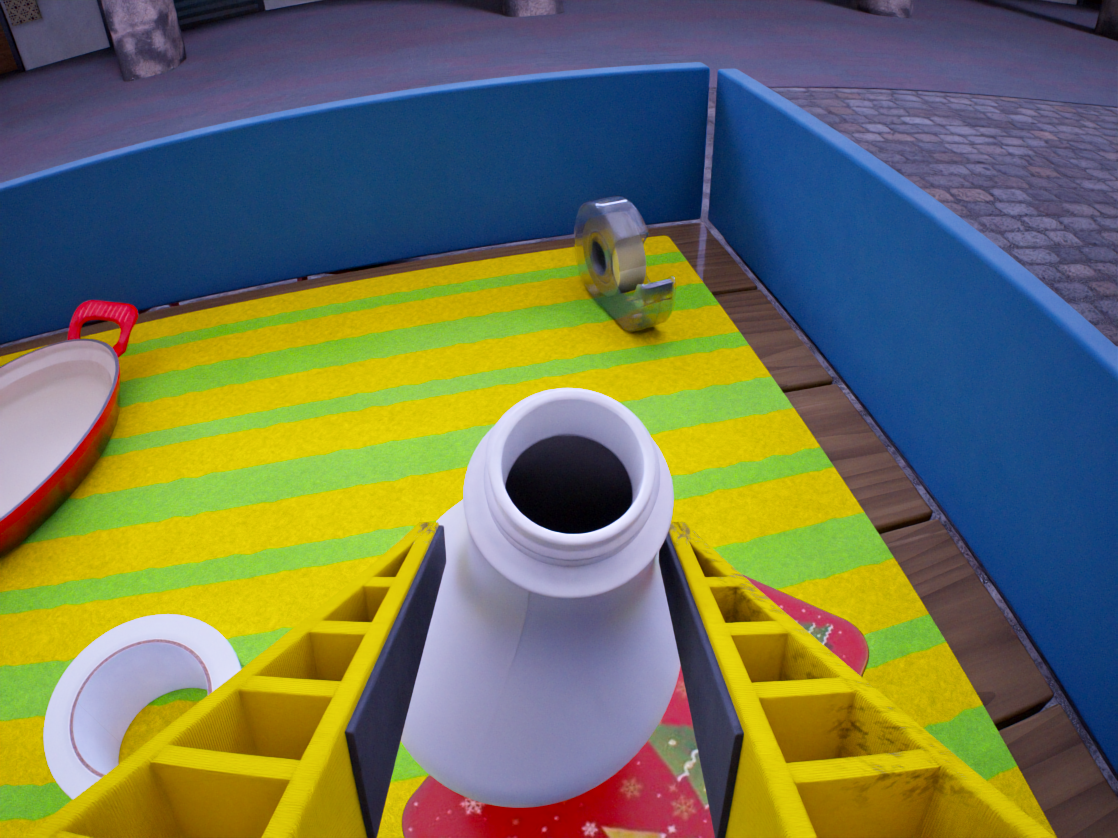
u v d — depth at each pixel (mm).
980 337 379
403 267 719
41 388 580
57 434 537
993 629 376
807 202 546
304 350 612
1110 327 1668
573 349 592
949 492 433
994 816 58
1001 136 2829
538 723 145
